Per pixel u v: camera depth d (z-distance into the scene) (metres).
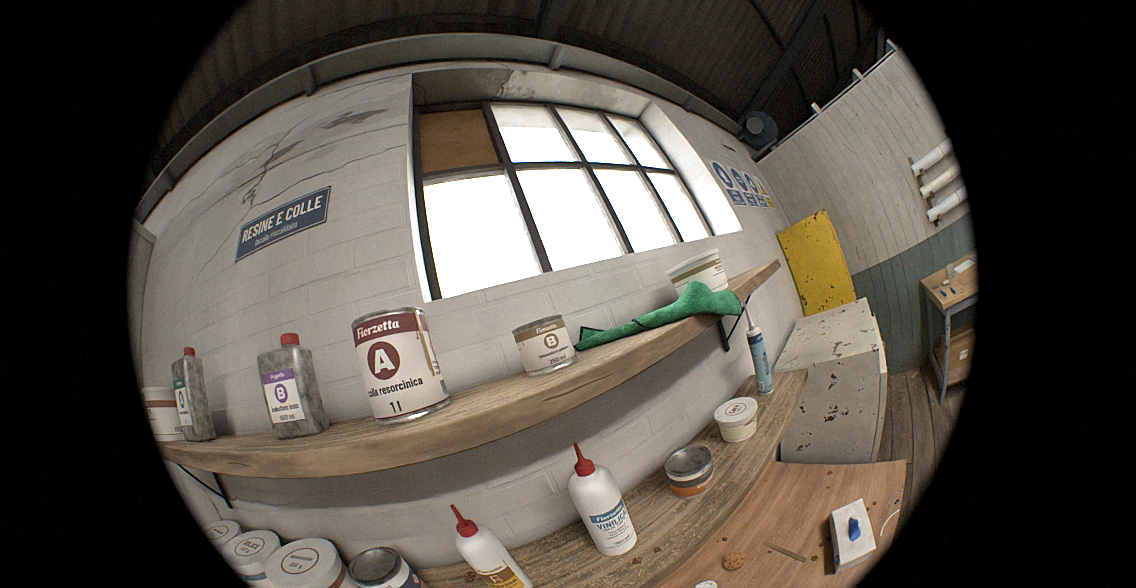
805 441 0.504
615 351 0.278
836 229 1.144
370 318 0.227
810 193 1.311
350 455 0.127
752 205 1.173
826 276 0.906
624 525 0.249
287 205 0.341
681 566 0.335
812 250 0.978
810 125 1.000
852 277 1.058
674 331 0.276
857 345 0.367
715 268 0.442
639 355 0.249
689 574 0.296
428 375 0.250
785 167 1.469
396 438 0.150
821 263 0.929
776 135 1.421
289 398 0.169
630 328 0.371
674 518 0.269
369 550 0.155
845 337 0.464
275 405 0.151
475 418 0.180
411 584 0.124
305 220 0.358
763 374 0.498
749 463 0.298
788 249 1.157
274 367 0.169
